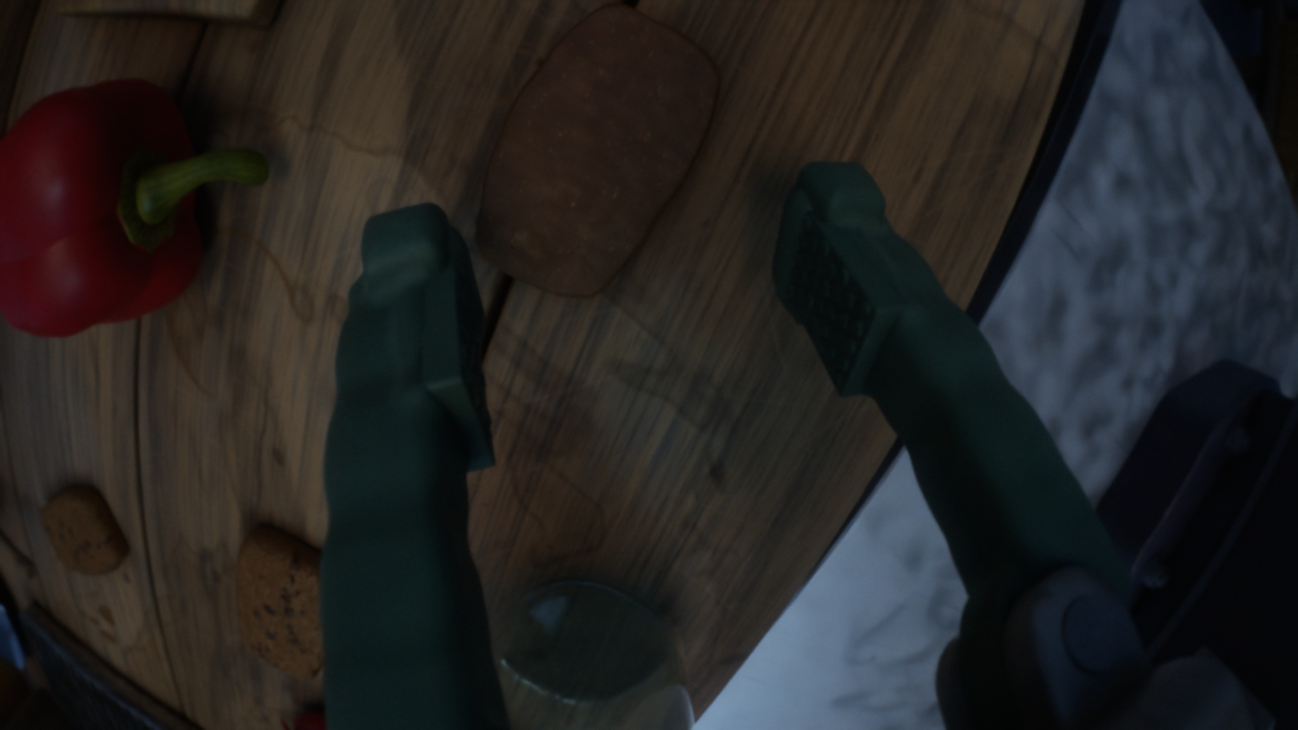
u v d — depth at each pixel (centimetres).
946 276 15.0
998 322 19.9
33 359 13.0
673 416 16.0
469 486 16.3
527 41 12.0
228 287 13.4
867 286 8.0
